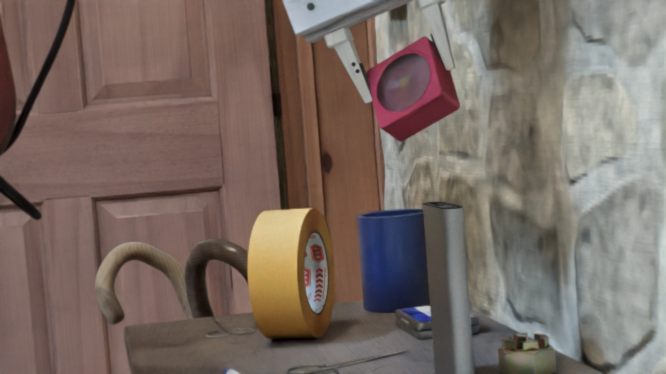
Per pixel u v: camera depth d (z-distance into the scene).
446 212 0.952
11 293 2.387
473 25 1.263
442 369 0.993
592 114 0.991
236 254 1.395
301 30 1.025
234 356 1.160
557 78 1.063
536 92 1.116
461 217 0.953
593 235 1.012
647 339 0.923
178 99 2.418
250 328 1.290
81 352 2.410
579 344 1.061
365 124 2.537
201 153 2.425
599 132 0.982
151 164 2.412
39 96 2.372
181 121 2.416
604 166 0.980
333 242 2.537
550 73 1.079
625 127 0.935
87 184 2.395
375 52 1.689
